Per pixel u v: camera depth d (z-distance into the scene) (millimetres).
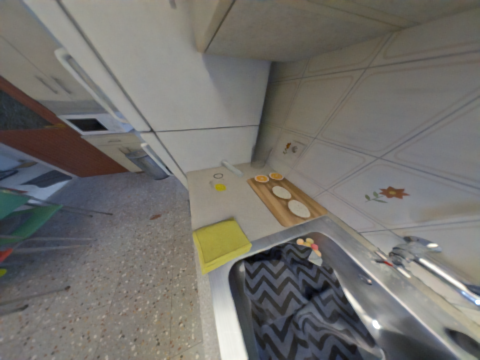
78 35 236
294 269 362
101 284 799
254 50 268
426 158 205
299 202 435
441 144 188
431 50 170
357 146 288
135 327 651
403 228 263
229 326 213
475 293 173
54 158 1485
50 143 1333
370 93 238
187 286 793
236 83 386
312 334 275
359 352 259
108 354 583
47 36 746
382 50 207
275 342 251
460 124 169
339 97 286
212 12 154
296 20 162
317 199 462
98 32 239
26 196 759
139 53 277
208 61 322
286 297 295
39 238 761
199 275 276
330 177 380
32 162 2235
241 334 208
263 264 348
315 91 331
